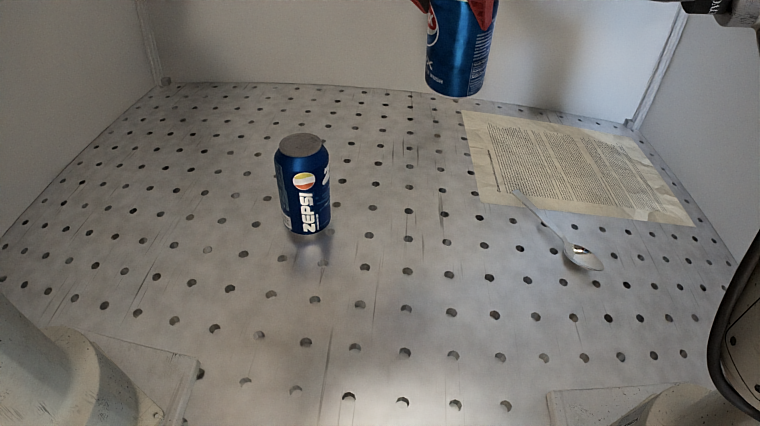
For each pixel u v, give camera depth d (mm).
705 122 554
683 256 474
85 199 490
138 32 687
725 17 197
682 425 200
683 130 618
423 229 487
